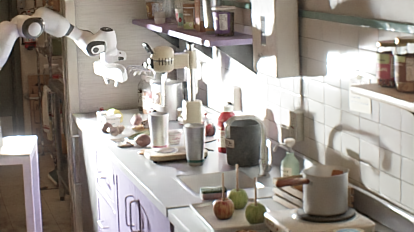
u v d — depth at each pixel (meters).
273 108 4.139
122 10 5.639
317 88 3.649
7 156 4.529
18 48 8.954
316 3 3.634
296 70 3.764
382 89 2.702
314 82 3.675
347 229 2.614
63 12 5.585
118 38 5.645
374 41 3.148
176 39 5.567
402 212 2.937
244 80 4.504
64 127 7.720
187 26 4.744
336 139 3.494
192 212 3.364
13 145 4.728
